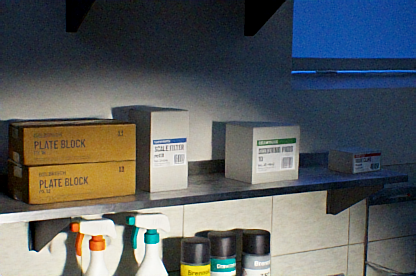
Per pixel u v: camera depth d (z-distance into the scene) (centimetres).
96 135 159.5
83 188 159.6
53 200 156.4
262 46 199.5
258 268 188.2
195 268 179.3
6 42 166.4
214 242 185.3
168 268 192.4
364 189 204.3
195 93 191.1
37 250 172.1
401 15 237.9
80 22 168.8
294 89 206.3
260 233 188.5
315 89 209.7
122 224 184.6
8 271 171.7
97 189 161.3
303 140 209.6
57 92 173.3
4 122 168.1
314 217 213.8
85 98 176.8
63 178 157.0
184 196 166.1
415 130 230.1
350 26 228.3
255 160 180.7
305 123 209.3
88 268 168.4
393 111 224.8
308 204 212.2
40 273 175.6
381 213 226.2
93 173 160.4
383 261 228.9
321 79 219.7
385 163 225.6
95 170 160.6
